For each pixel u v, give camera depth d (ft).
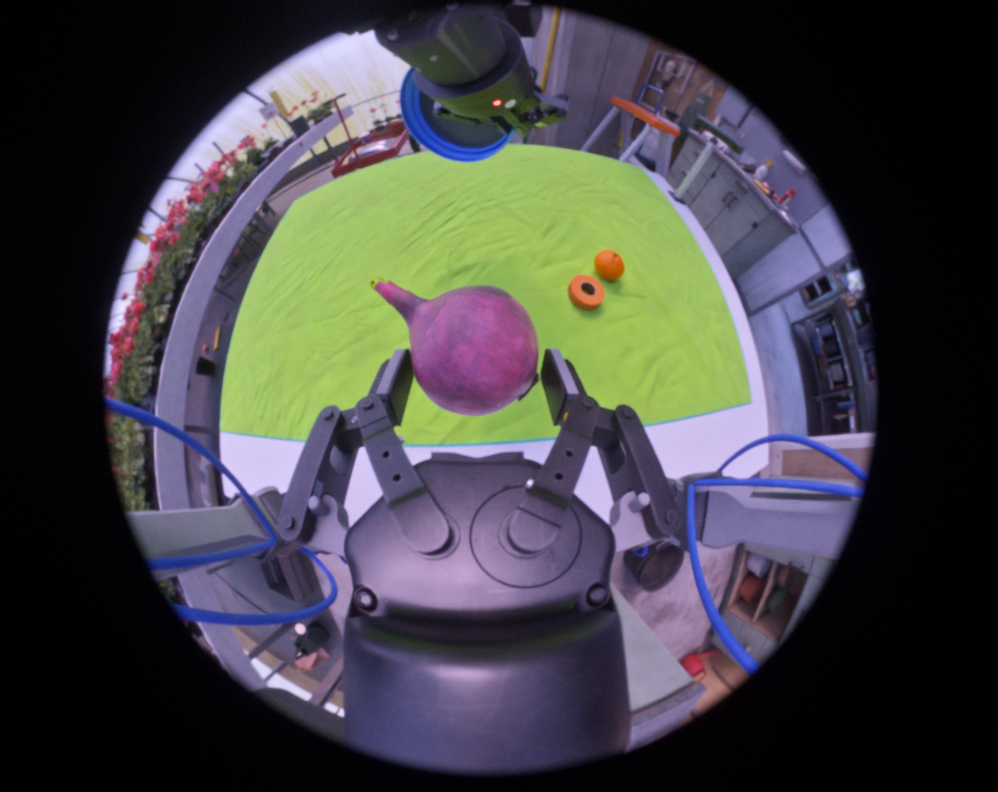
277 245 1.417
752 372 1.081
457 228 1.286
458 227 1.288
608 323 1.146
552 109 0.293
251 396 1.116
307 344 1.166
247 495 0.359
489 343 0.310
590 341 1.128
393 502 0.176
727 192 2.073
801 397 3.228
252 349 1.188
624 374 1.094
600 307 1.163
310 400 1.100
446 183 1.411
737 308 1.189
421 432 1.063
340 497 0.242
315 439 0.233
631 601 2.691
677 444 1.020
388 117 3.426
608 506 0.980
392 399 0.316
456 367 0.317
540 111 0.335
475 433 1.059
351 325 1.174
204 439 3.387
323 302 1.218
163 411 0.795
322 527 0.176
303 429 1.070
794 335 3.707
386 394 0.305
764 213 1.415
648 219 1.337
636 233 1.291
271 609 2.422
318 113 1.948
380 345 1.145
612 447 0.312
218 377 3.747
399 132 3.786
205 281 1.315
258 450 1.046
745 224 2.055
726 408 1.038
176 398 1.025
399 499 0.179
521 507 0.176
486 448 1.049
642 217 1.338
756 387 1.057
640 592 2.723
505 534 0.179
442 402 0.373
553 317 1.153
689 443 1.016
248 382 1.138
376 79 2.484
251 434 1.064
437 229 1.290
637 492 0.220
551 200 1.344
